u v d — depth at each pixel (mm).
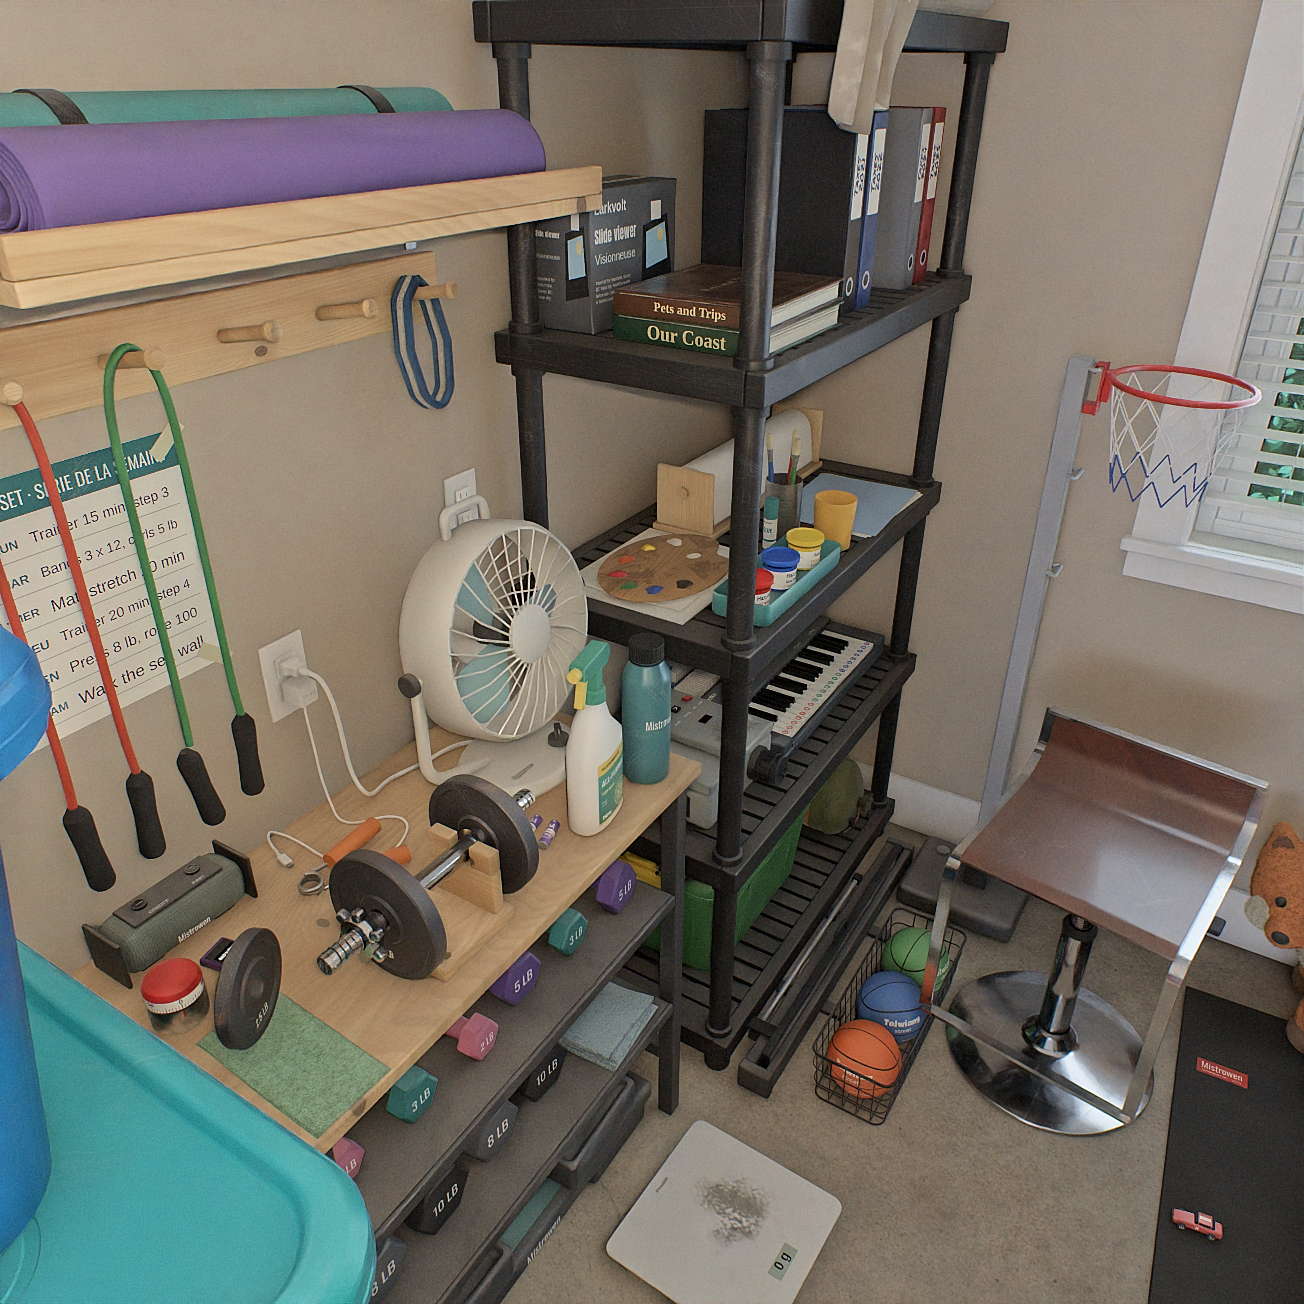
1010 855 1818
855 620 2545
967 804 2573
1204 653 2134
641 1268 1688
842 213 1613
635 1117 1914
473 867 1263
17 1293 528
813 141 1591
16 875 1163
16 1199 536
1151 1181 1853
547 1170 1548
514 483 1748
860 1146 1908
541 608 1469
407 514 1547
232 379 1233
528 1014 1477
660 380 1453
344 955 1114
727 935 1883
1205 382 1918
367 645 1547
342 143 974
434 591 1354
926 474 2209
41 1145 555
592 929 1623
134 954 1186
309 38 1203
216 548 1276
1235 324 1856
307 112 1109
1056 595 2251
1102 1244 1752
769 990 2132
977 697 2453
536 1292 1677
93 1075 640
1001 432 2171
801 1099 1994
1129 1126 1949
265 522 1329
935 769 2598
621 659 2223
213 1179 581
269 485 1319
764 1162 1853
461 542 1388
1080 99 1856
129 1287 529
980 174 1992
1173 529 2052
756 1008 2086
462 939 1243
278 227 888
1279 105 1698
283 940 1264
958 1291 1683
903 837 2677
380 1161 1277
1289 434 1938
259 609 1357
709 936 2077
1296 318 1878
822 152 1591
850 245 1643
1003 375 2121
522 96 1420
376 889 1151
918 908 2436
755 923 2273
